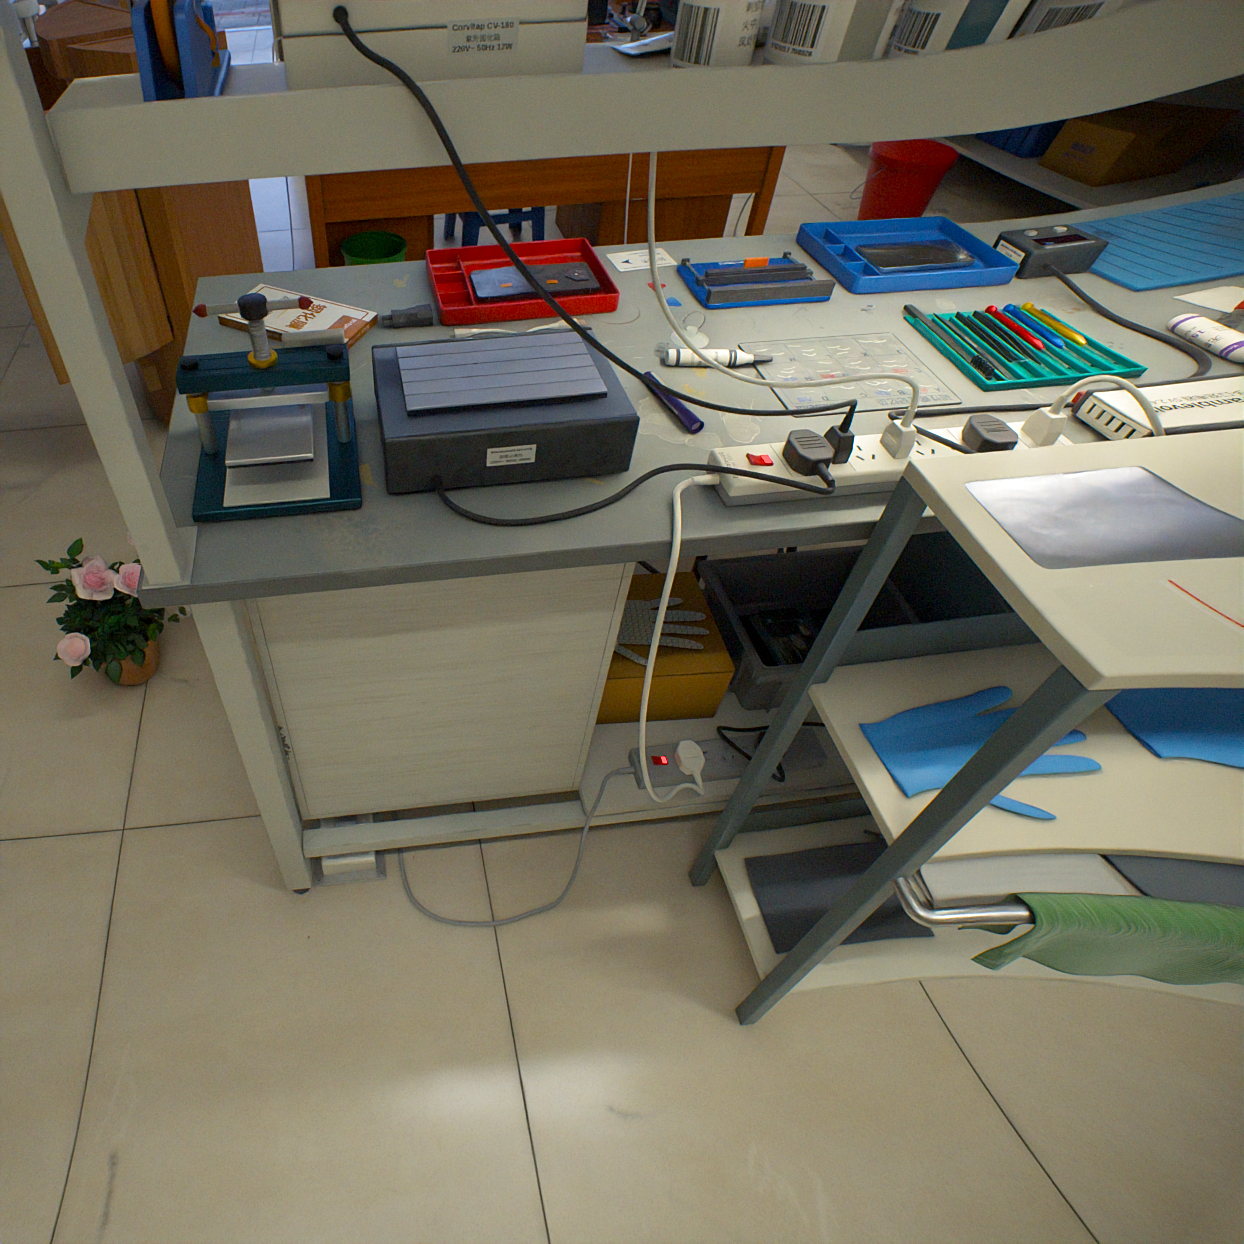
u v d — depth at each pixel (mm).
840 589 1408
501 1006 1122
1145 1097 1067
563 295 1031
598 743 1227
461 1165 989
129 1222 969
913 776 761
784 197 3172
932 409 824
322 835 1159
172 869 1283
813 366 898
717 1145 998
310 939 1198
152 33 485
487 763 1104
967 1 480
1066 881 1075
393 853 1291
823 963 1019
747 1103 1027
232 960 1179
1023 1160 1013
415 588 832
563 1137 1006
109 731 1476
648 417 842
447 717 1012
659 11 2220
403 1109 1034
